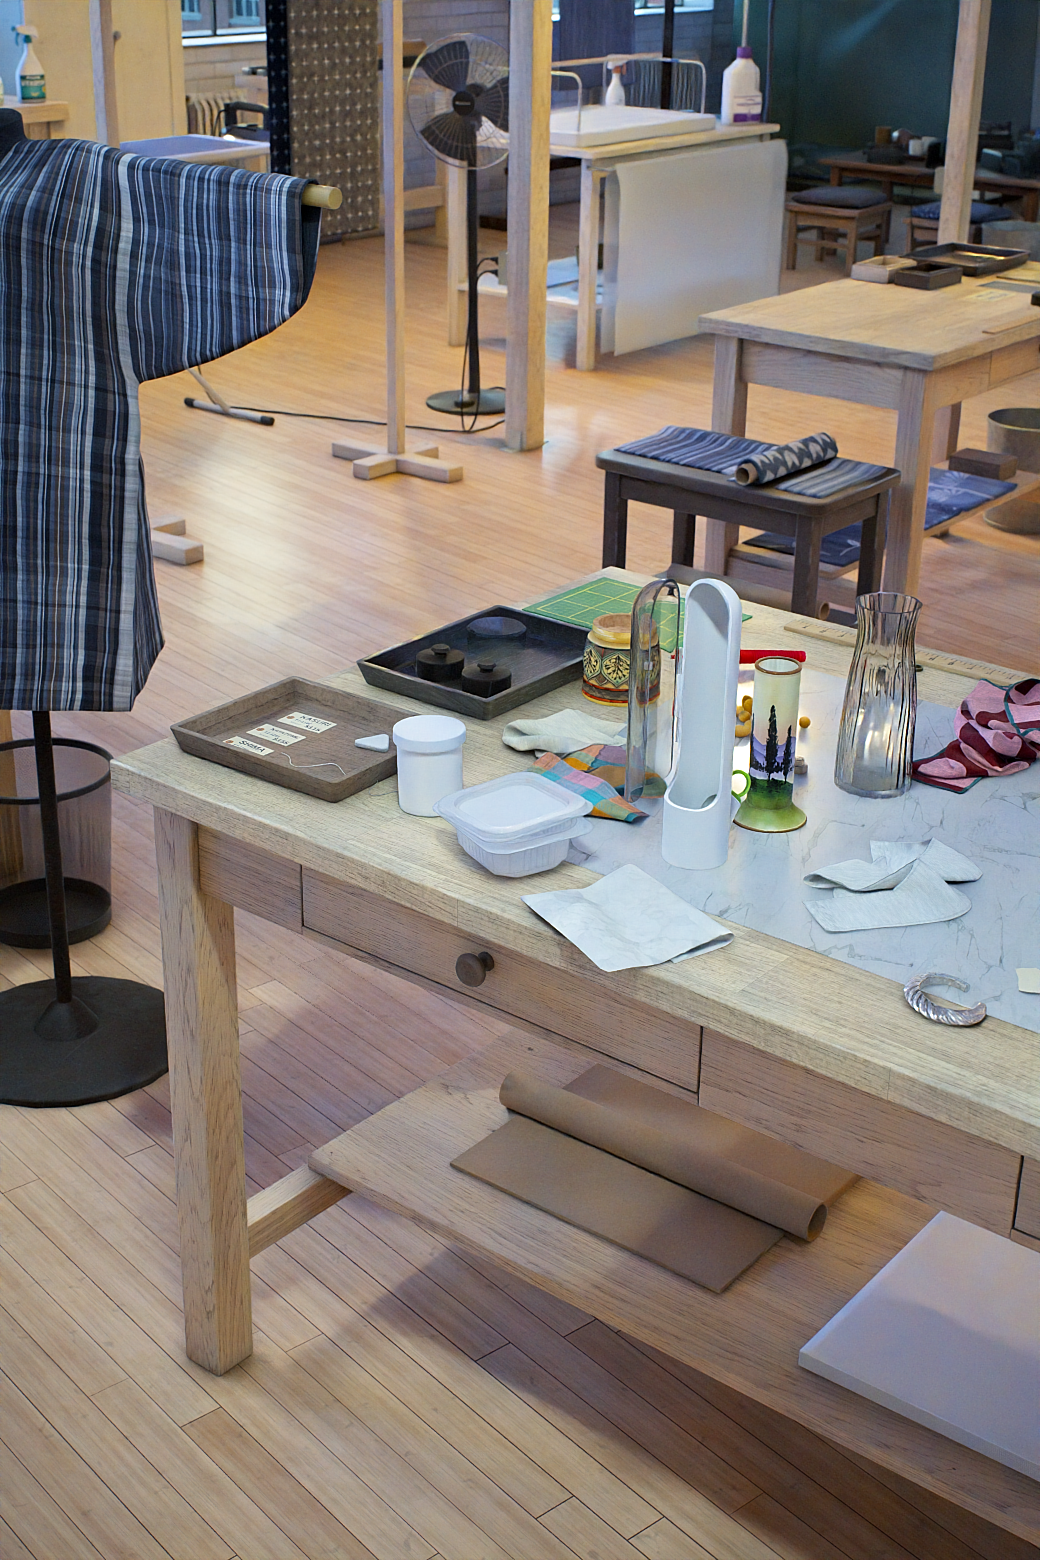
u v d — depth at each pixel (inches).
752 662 98.04
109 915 140.27
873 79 482.83
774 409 277.99
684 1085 73.88
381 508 232.27
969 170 325.94
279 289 94.89
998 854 79.93
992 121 452.13
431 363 300.42
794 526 166.52
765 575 189.91
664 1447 94.70
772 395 285.41
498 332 321.19
